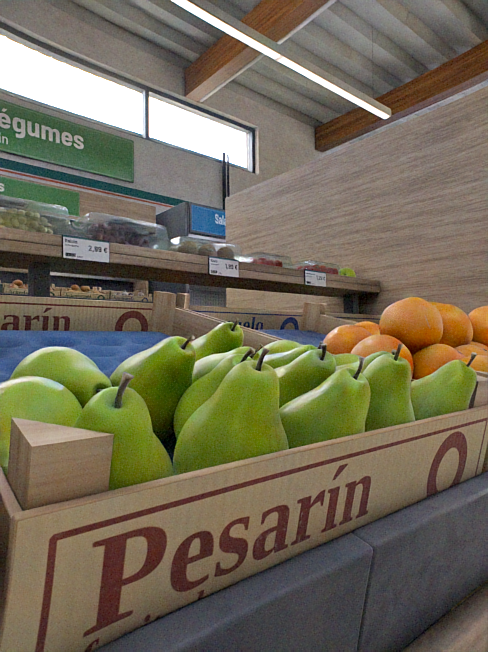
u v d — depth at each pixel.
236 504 0.222
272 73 5.063
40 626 0.169
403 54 4.885
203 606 0.211
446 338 0.621
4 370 0.500
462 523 0.358
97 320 0.778
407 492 0.335
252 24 4.099
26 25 3.963
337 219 1.608
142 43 4.635
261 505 0.234
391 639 0.313
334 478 0.272
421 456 0.338
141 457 0.189
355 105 5.894
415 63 5.043
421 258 1.363
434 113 1.339
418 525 0.310
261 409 0.236
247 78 5.153
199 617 0.204
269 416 0.240
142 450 0.189
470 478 0.399
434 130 1.338
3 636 0.162
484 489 0.381
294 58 3.566
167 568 0.202
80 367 0.316
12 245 0.766
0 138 3.757
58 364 0.320
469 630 0.357
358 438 0.280
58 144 4.054
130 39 4.557
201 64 4.722
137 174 4.569
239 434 0.235
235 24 3.184
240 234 2.028
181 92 4.944
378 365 0.331
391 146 1.447
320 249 1.666
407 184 1.402
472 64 4.728
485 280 1.222
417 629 0.338
